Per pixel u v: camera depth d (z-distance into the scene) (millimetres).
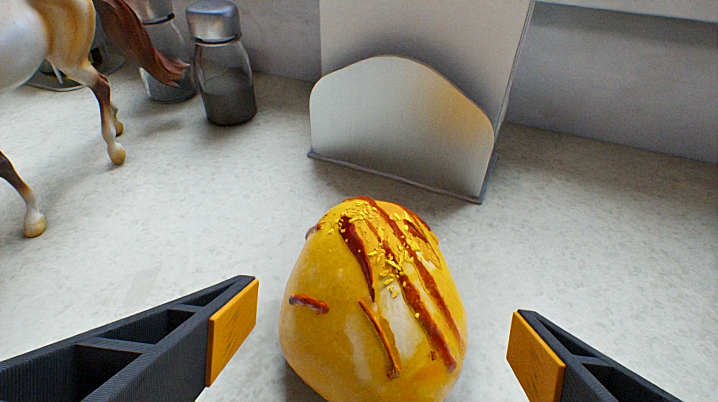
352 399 159
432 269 175
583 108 330
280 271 233
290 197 280
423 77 243
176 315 74
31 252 240
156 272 231
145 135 332
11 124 340
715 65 283
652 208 279
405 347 158
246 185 288
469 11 228
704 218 273
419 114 258
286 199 278
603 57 304
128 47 296
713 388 189
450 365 166
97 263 235
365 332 157
